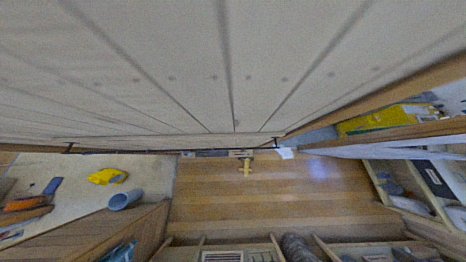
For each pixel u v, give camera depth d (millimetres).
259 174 1758
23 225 1496
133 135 393
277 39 81
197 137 390
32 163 1810
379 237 1449
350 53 94
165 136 391
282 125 316
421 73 113
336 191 1663
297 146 1927
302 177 1741
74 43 80
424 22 73
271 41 82
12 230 1475
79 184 1698
